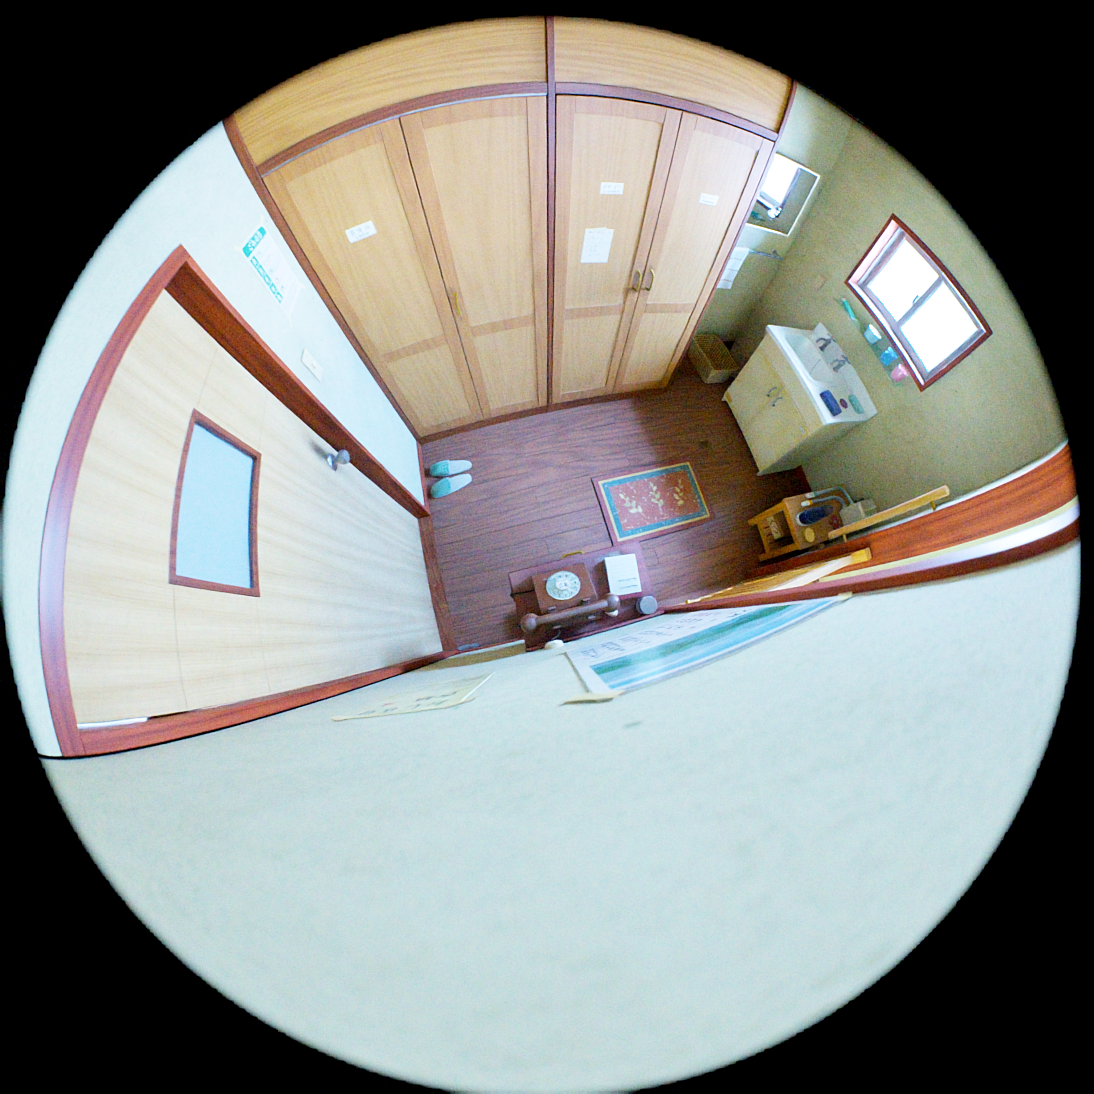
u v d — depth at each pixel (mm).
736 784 86
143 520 287
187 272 239
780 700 134
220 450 500
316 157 317
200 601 399
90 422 129
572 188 666
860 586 256
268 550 629
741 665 217
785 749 92
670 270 1061
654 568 1867
